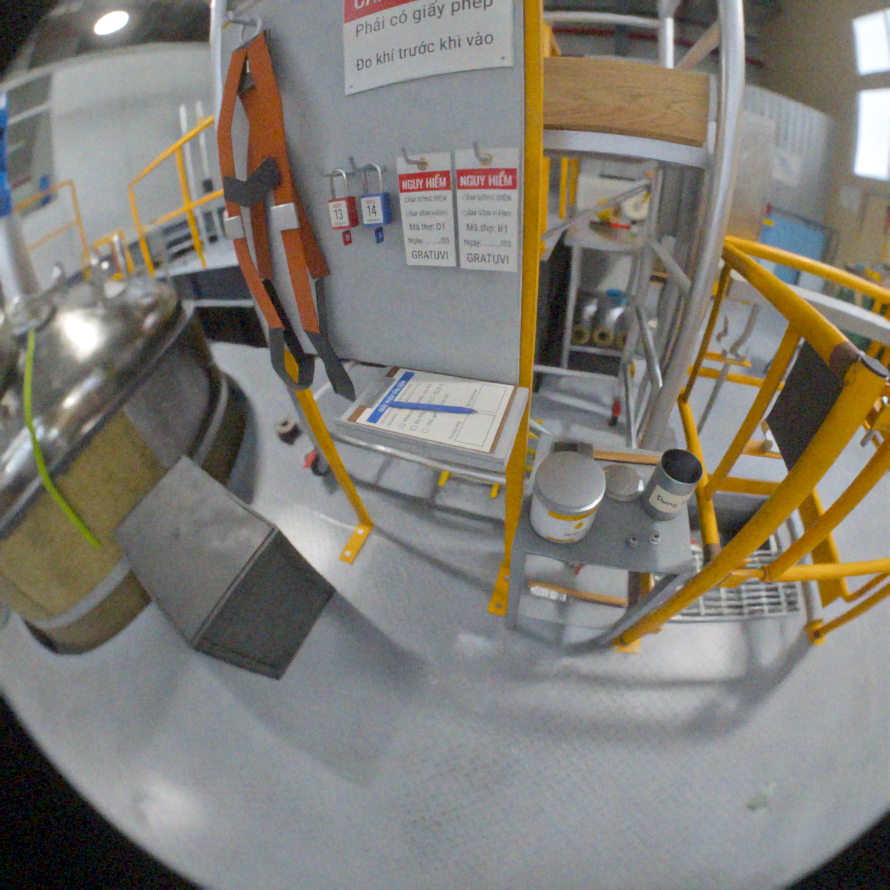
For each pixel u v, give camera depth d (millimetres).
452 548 1091
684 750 472
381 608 900
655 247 932
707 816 257
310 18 253
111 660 420
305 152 396
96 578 530
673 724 550
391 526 1156
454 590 965
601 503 565
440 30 260
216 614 477
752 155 642
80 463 542
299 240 436
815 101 2165
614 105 436
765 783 272
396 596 938
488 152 323
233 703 532
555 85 441
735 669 636
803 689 484
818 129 2110
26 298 570
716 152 402
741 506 1211
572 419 1623
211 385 1511
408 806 393
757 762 349
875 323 553
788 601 763
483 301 479
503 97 306
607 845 264
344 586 949
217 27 349
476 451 425
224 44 270
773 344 2280
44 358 476
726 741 451
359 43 279
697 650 724
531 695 687
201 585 520
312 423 834
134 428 798
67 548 434
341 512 1193
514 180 335
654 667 711
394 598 932
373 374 1962
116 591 609
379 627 847
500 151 319
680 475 541
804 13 1346
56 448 464
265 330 938
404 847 274
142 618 634
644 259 1121
